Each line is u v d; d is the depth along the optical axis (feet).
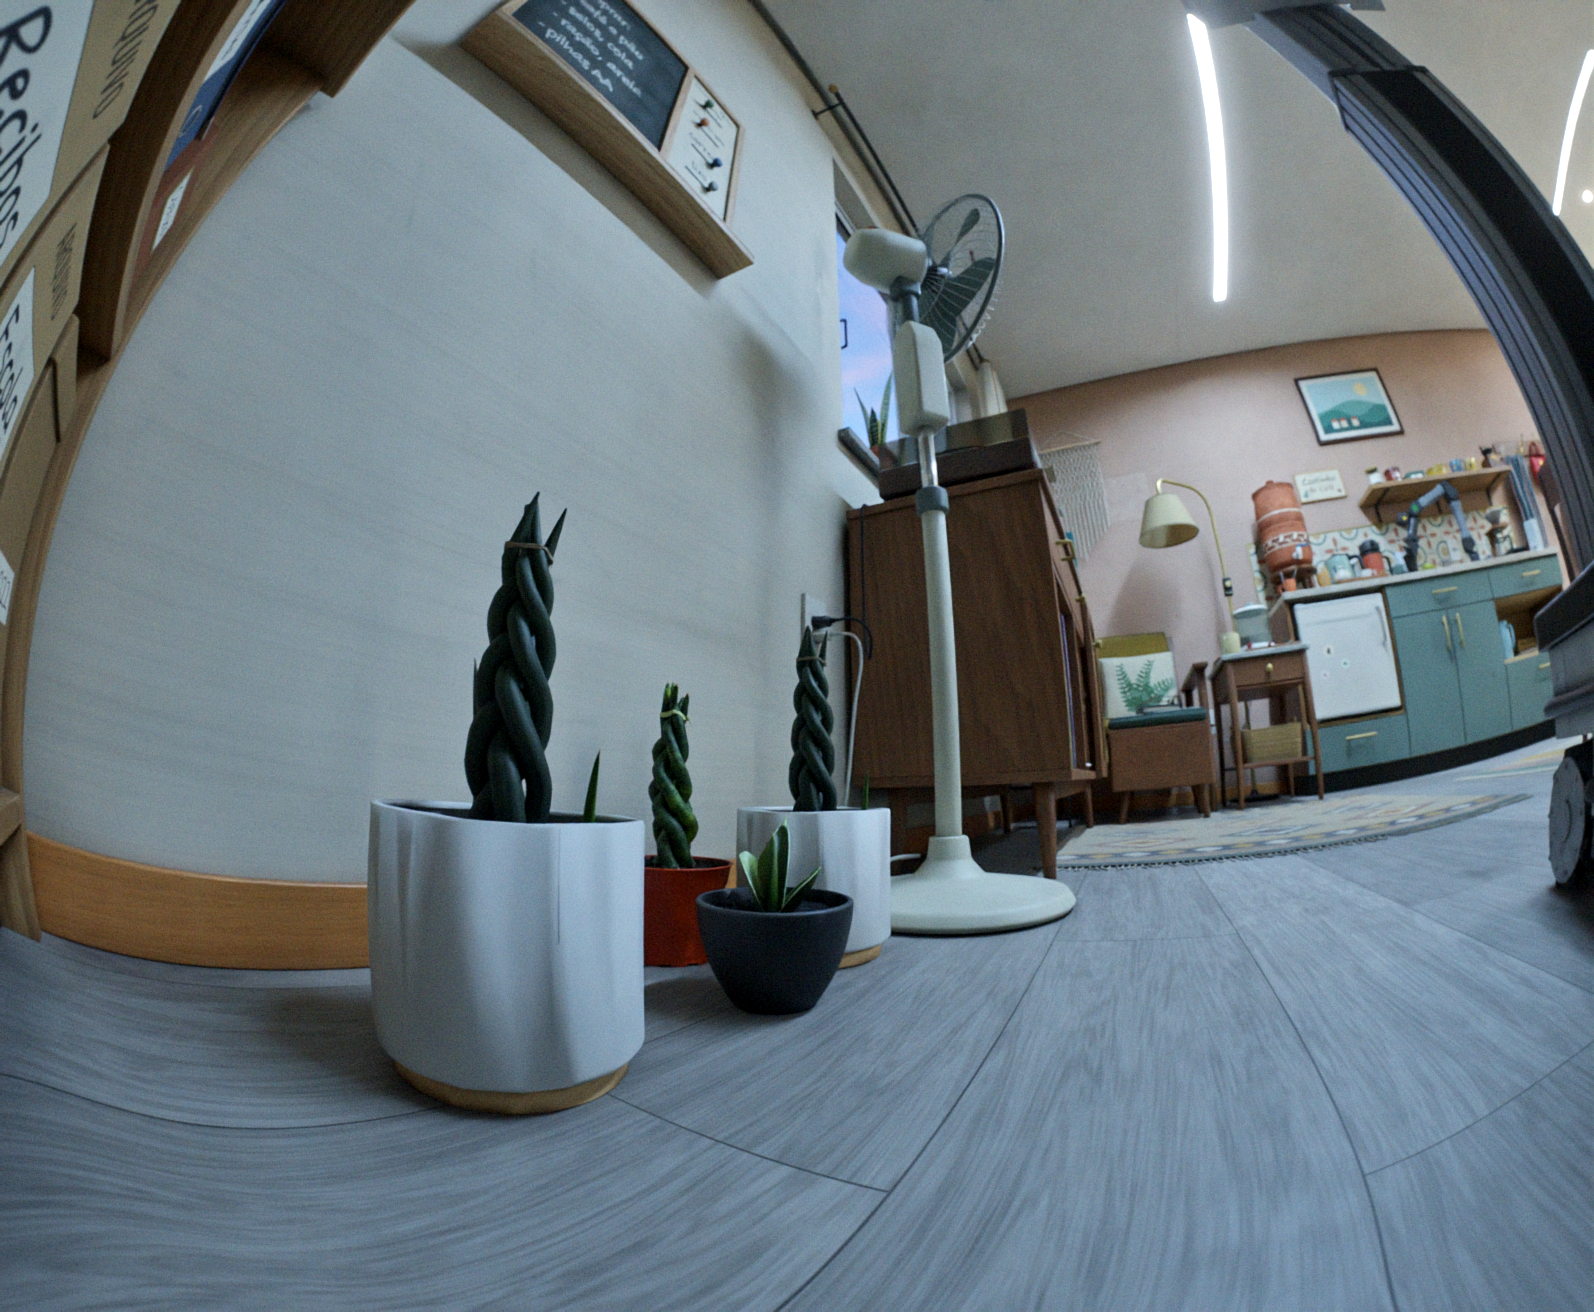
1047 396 11.179
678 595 2.549
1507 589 4.853
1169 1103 0.648
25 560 0.458
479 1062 0.657
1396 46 1.880
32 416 0.315
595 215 2.293
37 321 0.201
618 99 2.421
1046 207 6.932
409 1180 0.424
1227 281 7.580
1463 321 6.137
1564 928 0.354
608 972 0.830
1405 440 7.209
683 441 2.710
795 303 4.023
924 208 7.191
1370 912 1.248
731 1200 0.532
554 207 2.074
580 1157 0.590
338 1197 0.322
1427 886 1.245
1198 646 8.758
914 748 3.482
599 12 2.268
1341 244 6.028
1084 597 4.896
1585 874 0.427
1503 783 2.526
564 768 1.898
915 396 3.034
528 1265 0.337
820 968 1.239
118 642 0.761
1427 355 6.963
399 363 1.493
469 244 1.711
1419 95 0.696
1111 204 6.676
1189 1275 0.251
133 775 0.752
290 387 1.187
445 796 1.503
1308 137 4.481
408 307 1.512
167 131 0.262
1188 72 4.320
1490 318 0.916
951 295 3.310
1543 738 4.097
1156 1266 0.292
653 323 2.601
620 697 2.176
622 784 2.114
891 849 3.496
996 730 3.262
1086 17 4.013
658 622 2.417
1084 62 4.635
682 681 2.496
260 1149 0.324
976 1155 0.619
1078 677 4.209
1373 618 6.156
